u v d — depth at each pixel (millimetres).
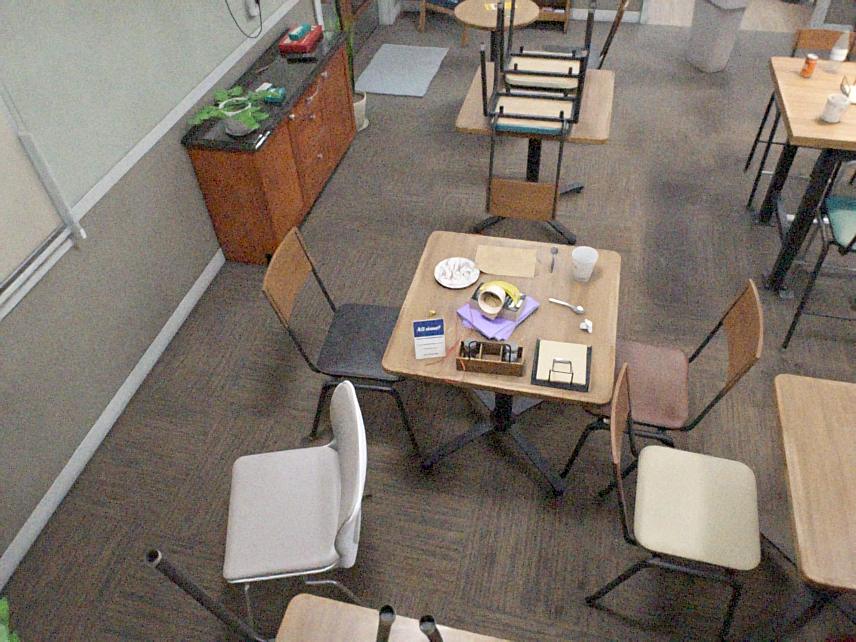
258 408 3029
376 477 2749
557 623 2304
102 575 2493
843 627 2244
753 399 2945
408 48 5703
